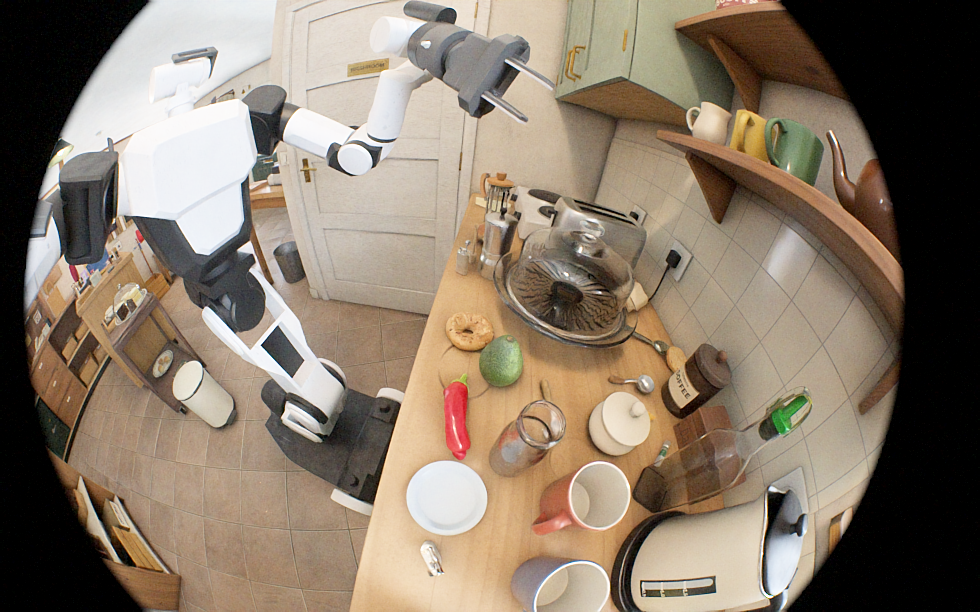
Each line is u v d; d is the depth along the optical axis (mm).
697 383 297
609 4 214
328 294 1767
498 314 518
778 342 187
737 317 296
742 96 145
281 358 521
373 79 798
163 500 388
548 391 375
